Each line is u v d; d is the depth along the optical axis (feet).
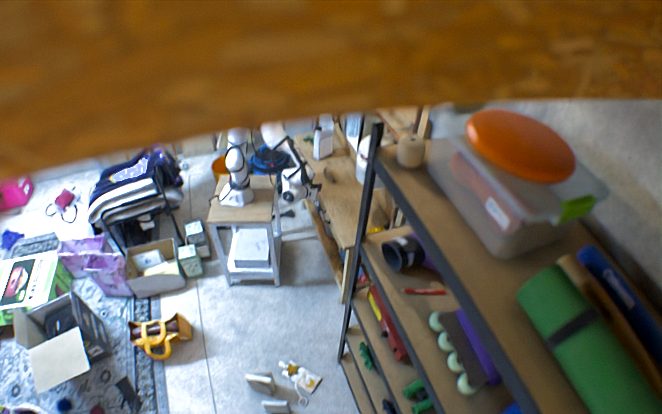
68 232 7.961
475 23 0.951
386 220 6.832
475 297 2.147
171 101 0.822
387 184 3.030
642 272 2.234
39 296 6.564
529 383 1.740
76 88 0.693
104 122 0.784
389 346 4.548
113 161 11.075
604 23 1.094
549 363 1.825
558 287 1.804
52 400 5.732
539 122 2.497
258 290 8.332
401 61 0.976
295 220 10.034
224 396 6.460
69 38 0.608
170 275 7.687
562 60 1.175
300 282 8.589
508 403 2.828
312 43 0.849
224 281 8.424
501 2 0.918
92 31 0.622
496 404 2.825
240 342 7.345
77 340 5.455
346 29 0.850
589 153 2.552
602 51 1.206
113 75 0.713
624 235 2.361
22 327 5.284
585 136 2.552
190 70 0.785
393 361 4.397
